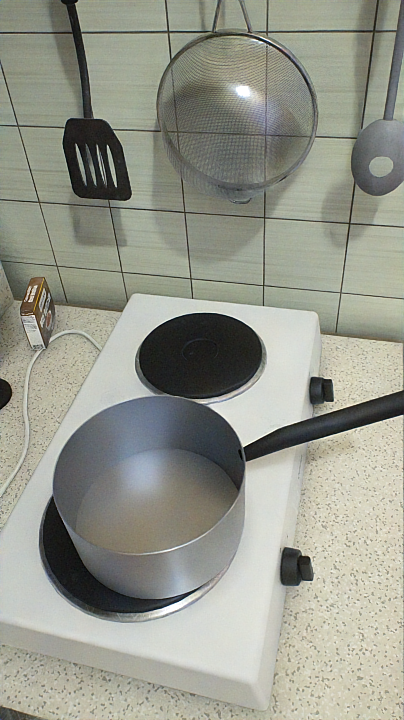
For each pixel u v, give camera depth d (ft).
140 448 1.898
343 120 2.110
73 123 2.110
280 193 2.365
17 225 2.820
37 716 1.620
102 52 2.159
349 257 2.486
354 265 2.507
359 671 1.652
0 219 2.821
